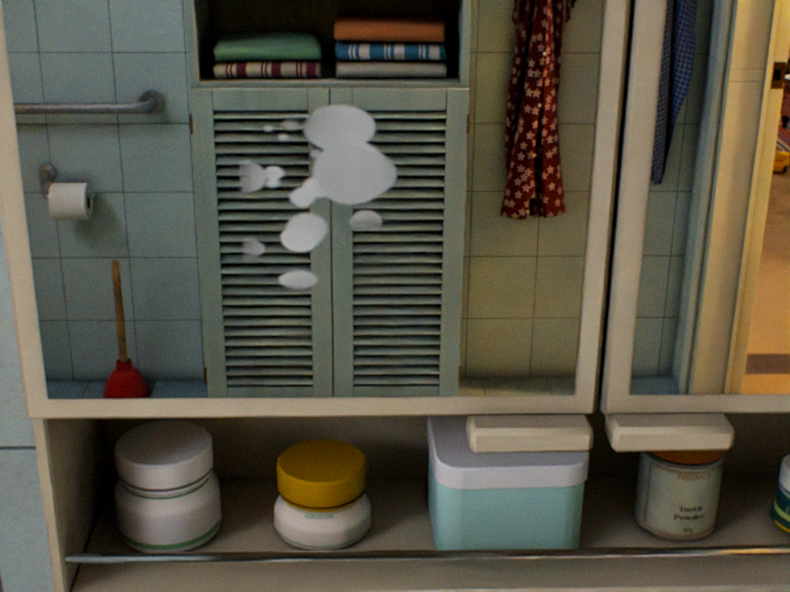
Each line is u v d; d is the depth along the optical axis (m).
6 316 0.757
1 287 0.749
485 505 0.704
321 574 0.702
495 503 0.704
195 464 0.707
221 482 0.798
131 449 0.714
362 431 0.792
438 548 0.723
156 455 0.708
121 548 0.725
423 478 0.805
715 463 0.717
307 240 0.584
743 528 0.751
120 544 0.729
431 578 0.700
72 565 0.693
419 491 0.790
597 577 0.701
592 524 0.754
